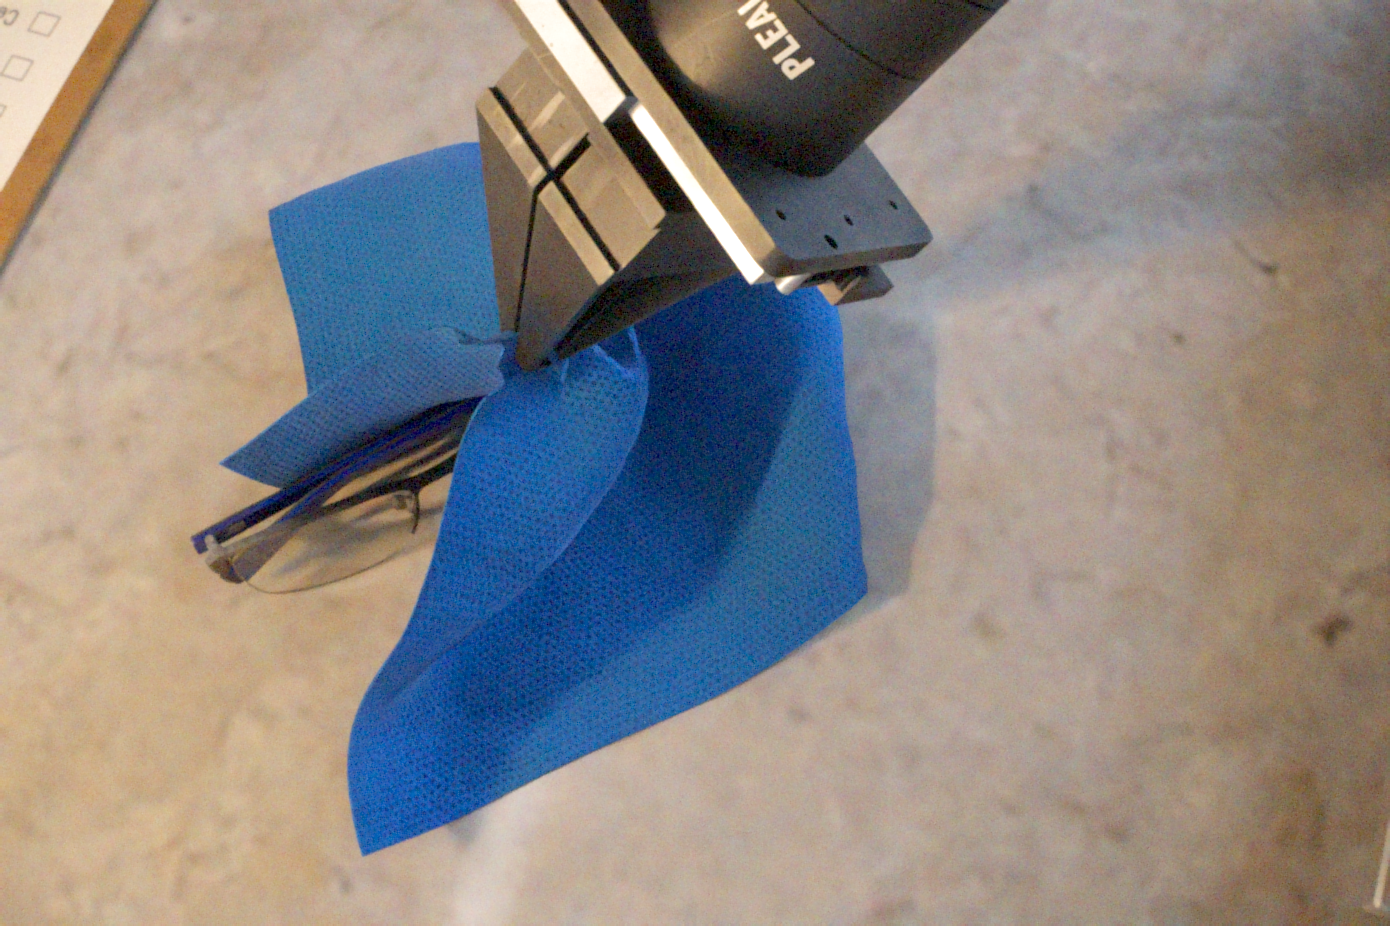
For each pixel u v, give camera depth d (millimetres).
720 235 339
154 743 460
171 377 507
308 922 441
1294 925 446
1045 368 514
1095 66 562
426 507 491
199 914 441
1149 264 530
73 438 498
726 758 463
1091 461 502
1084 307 523
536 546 446
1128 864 452
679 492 493
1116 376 514
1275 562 490
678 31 336
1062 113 553
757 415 495
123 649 471
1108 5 573
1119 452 503
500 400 440
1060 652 477
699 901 447
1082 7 572
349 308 512
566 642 474
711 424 501
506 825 454
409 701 454
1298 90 561
